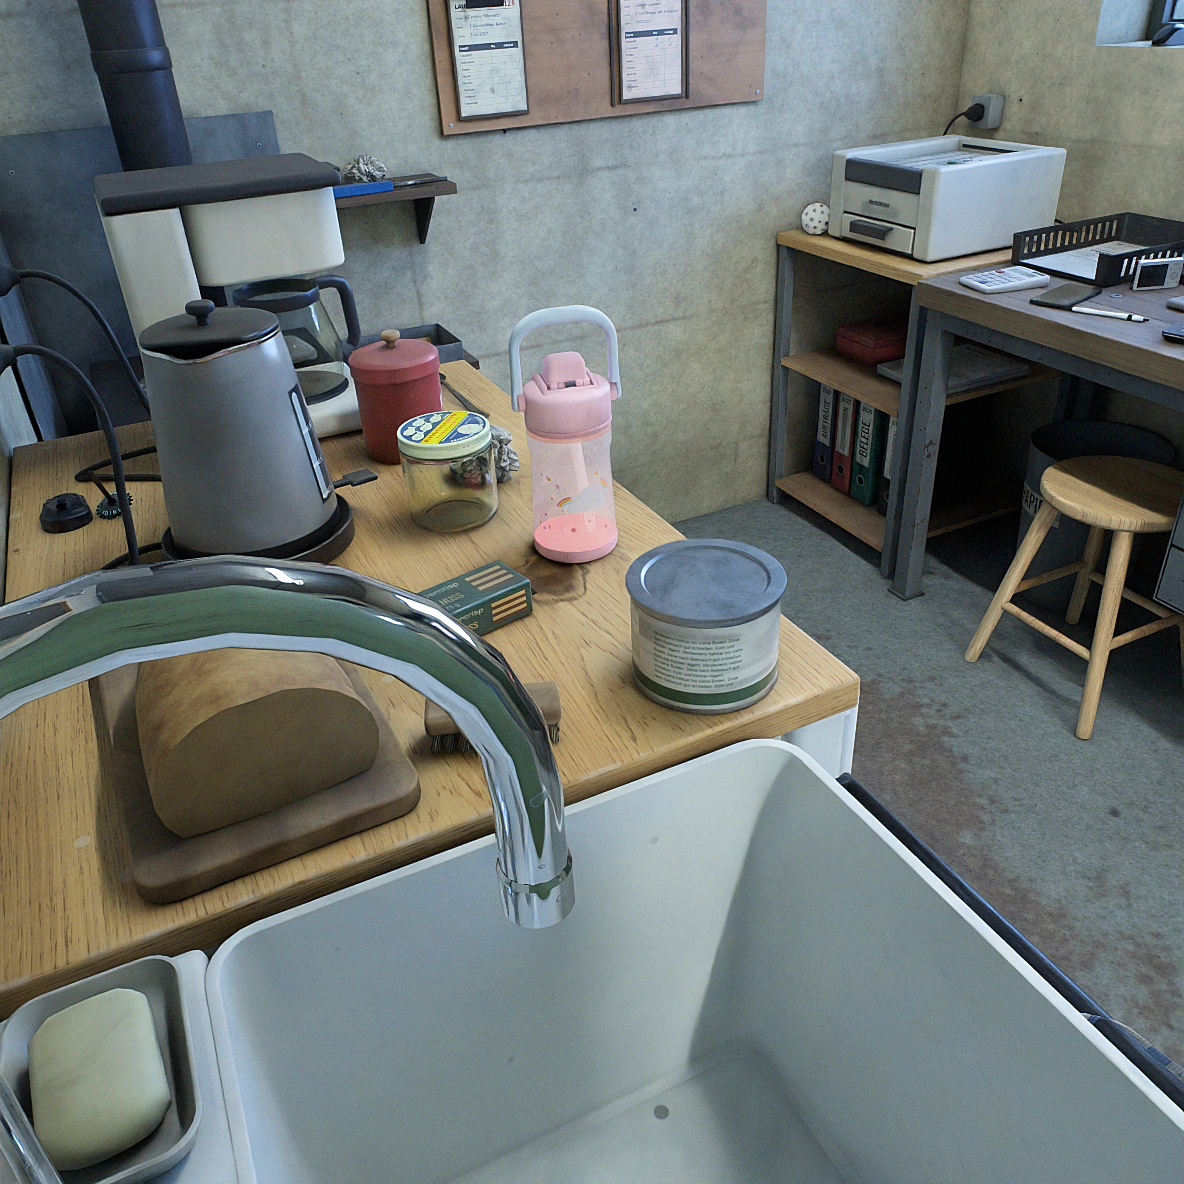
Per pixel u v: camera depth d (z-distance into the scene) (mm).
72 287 966
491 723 282
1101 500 1887
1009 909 1640
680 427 2726
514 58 2091
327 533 958
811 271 2681
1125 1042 563
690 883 744
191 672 632
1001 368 2475
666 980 778
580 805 669
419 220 2157
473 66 2064
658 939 754
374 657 256
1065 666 2192
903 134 2612
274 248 1098
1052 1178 555
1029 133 2467
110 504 1063
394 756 678
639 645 733
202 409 849
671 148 2354
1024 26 2401
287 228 1095
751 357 2723
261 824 629
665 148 2348
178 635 229
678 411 2700
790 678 760
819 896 715
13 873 629
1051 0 2320
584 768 685
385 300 2226
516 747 289
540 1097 769
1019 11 2403
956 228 2187
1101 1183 521
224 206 1058
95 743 736
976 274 2060
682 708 728
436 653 263
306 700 616
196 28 1850
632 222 2396
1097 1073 507
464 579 845
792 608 2448
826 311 2762
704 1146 781
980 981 574
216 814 620
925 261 2235
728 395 2747
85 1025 504
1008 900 1656
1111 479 1963
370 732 651
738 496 2926
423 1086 708
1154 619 2328
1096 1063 506
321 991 633
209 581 232
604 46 2168
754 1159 771
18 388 1525
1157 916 1613
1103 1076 504
